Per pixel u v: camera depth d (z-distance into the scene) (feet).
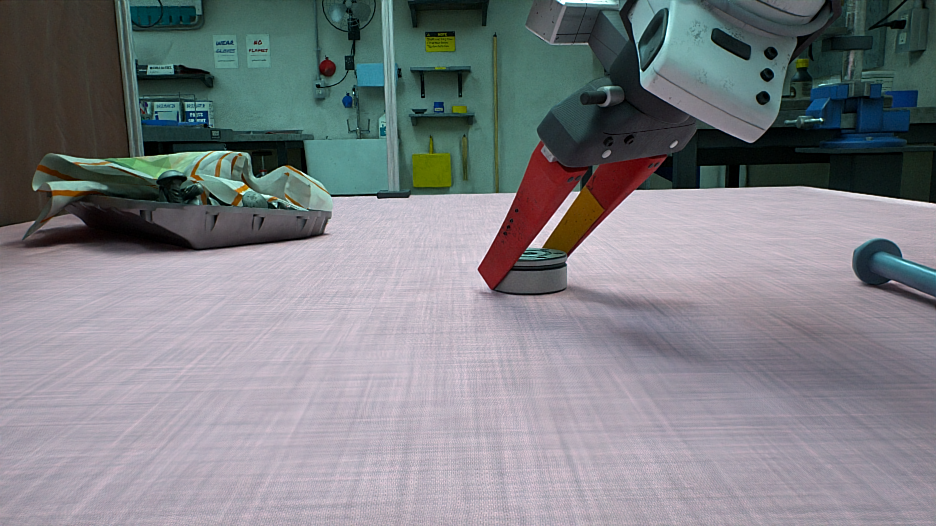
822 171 9.230
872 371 1.141
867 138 5.437
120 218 2.774
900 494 0.757
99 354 1.322
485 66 17.225
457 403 1.036
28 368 1.249
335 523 0.719
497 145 17.338
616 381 1.115
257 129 17.414
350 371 1.191
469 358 1.247
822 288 1.745
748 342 1.309
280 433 0.944
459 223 3.243
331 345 1.345
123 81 4.753
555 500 0.755
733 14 1.188
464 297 1.727
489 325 1.464
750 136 1.192
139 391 1.118
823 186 9.212
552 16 1.431
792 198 4.094
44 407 1.061
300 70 17.207
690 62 1.145
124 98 4.770
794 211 3.430
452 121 17.419
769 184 10.795
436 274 2.029
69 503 0.775
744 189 4.820
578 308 1.593
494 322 1.487
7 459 0.888
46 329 1.511
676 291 1.745
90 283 2.005
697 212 3.482
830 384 1.086
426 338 1.378
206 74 16.698
